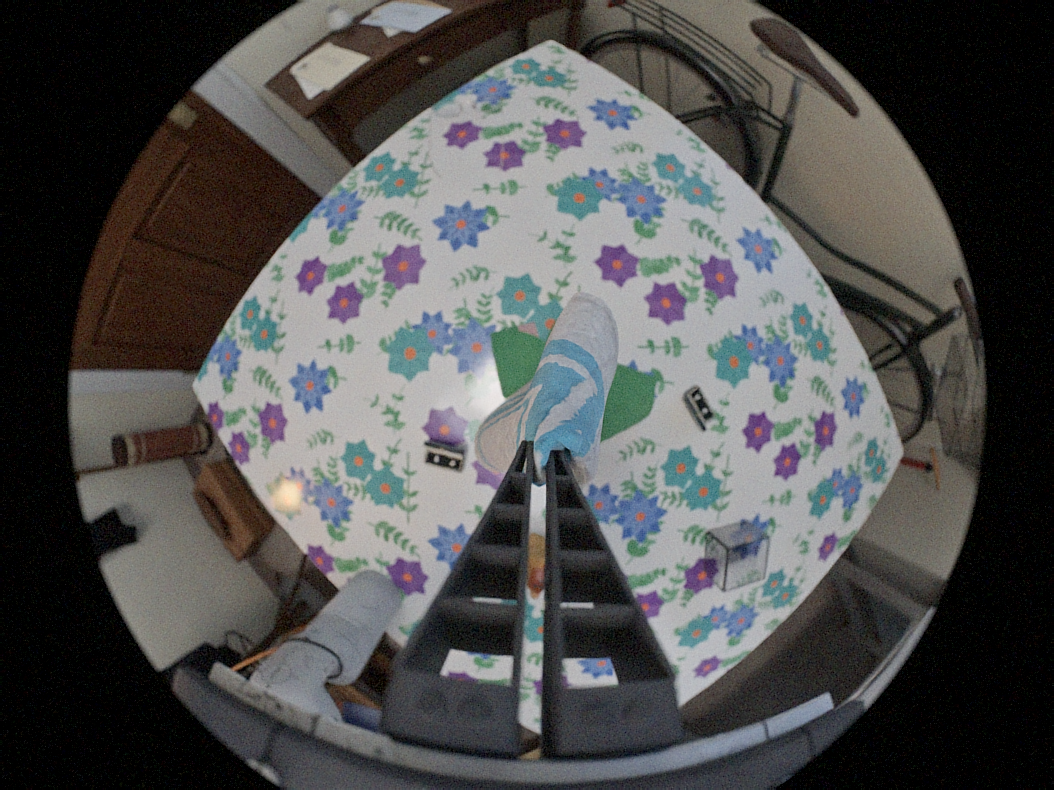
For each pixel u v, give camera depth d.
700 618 0.518
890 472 0.501
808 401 0.498
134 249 0.471
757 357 0.497
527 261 0.497
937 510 0.671
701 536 0.511
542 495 0.511
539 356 0.497
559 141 0.486
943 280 0.492
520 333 0.496
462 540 0.516
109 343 0.547
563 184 0.490
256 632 0.993
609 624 0.061
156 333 0.756
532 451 0.117
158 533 0.850
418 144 0.489
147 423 0.919
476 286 0.499
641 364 0.501
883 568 0.914
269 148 0.670
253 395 0.512
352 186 0.494
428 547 0.518
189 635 0.676
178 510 1.038
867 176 0.564
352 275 0.501
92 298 0.387
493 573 0.077
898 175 0.442
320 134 0.789
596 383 0.168
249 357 0.509
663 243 0.492
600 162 0.487
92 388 0.516
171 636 0.591
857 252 0.829
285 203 0.922
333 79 0.455
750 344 0.496
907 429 0.745
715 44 0.610
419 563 0.519
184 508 1.081
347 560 0.522
